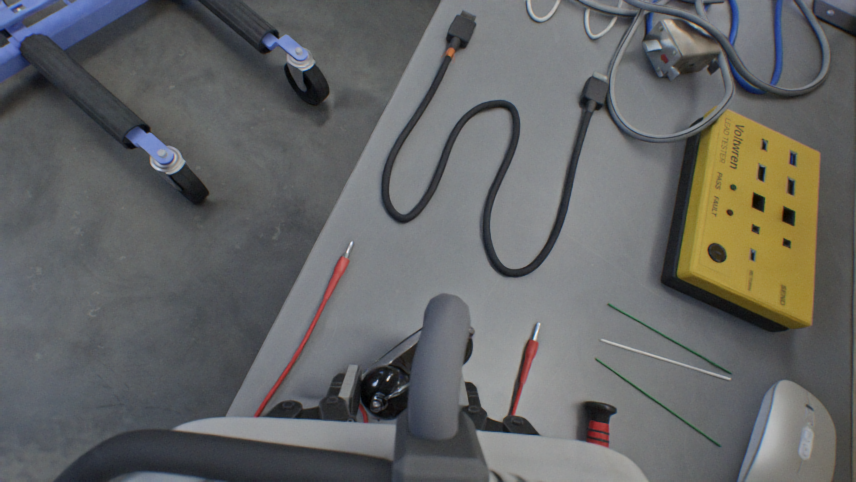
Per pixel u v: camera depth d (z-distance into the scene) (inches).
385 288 13.06
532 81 16.52
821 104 18.92
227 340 38.99
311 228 43.56
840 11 21.05
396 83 50.75
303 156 45.84
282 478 2.37
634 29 17.81
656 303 14.49
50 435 34.58
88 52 45.29
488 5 17.35
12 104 42.23
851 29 20.75
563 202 14.86
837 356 15.07
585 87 16.53
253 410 11.43
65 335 36.92
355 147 47.23
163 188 42.24
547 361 13.22
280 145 45.77
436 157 14.77
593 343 13.66
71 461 34.29
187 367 37.77
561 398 12.94
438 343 2.48
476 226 14.22
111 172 41.85
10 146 40.97
